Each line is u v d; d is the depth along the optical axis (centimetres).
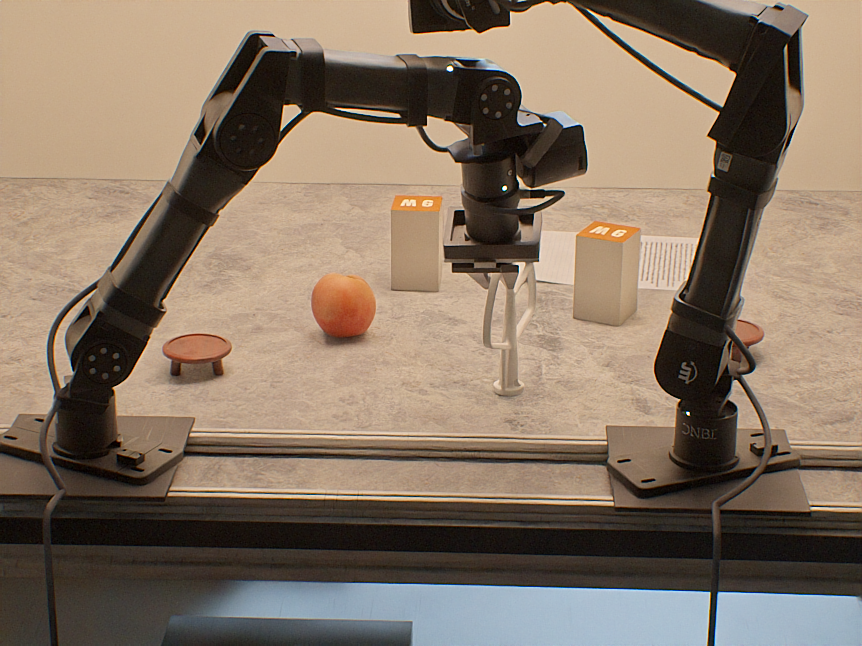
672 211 275.3
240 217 272.1
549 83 279.8
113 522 186.6
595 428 206.1
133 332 187.3
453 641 288.3
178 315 236.6
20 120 285.4
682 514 185.4
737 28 171.9
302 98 183.7
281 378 218.5
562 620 294.1
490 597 300.5
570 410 210.5
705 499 184.9
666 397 213.9
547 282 248.0
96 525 186.8
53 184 285.9
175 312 237.6
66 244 260.9
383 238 263.9
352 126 283.5
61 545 188.9
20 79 283.1
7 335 230.3
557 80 279.6
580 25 276.5
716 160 177.1
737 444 194.1
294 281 248.0
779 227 268.7
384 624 256.9
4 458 192.9
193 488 188.0
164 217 184.9
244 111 181.0
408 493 187.1
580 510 185.3
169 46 280.2
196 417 208.4
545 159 192.9
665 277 249.7
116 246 260.3
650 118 281.2
